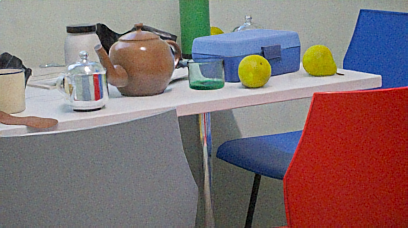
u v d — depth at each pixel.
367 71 3.340
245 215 3.410
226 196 3.369
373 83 2.602
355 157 2.024
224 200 3.368
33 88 2.664
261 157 3.128
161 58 2.461
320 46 2.626
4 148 1.742
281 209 3.469
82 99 2.309
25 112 2.358
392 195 2.072
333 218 2.045
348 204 2.045
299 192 2.016
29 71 2.629
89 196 1.824
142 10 3.162
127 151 1.841
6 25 2.981
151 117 1.856
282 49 2.678
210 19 3.268
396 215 2.088
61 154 1.778
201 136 3.184
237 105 2.437
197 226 3.335
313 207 2.029
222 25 3.290
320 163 2.010
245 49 2.603
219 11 3.279
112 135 1.814
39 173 1.773
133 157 1.852
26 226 1.788
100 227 1.850
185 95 2.471
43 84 2.675
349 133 2.008
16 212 1.776
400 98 2.017
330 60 2.620
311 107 1.983
